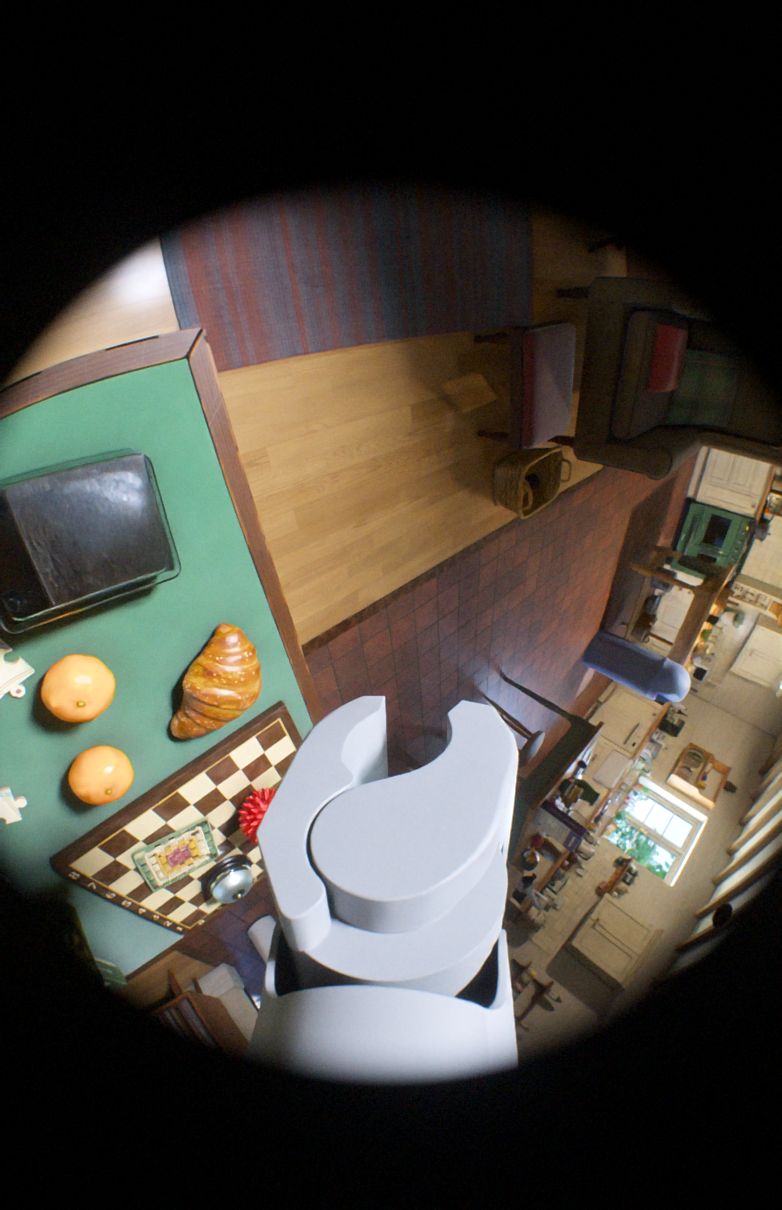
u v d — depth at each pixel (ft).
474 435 5.286
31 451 0.820
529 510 6.161
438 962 0.267
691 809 16.448
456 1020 0.225
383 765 0.628
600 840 16.022
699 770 17.716
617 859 15.091
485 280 4.205
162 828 1.529
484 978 0.313
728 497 14.091
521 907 12.876
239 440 3.332
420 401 4.436
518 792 7.413
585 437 5.852
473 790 0.388
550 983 11.946
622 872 14.671
